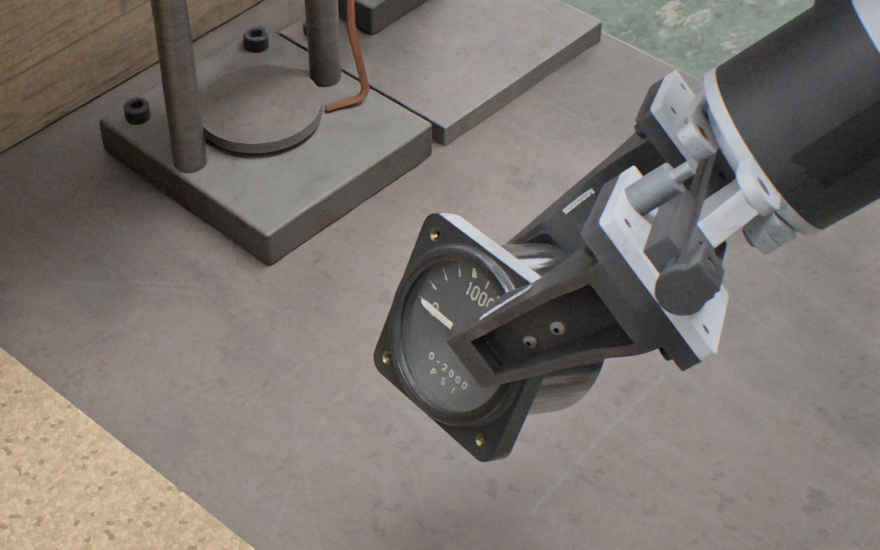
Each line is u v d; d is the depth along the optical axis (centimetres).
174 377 68.9
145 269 74.0
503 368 46.9
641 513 61.9
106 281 73.6
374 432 65.9
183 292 72.7
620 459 63.9
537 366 45.3
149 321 71.5
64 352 70.5
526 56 81.5
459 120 78.4
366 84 77.7
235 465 65.1
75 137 81.4
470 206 75.4
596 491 62.8
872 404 65.0
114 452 65.8
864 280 70.0
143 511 63.4
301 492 63.9
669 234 40.8
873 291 69.5
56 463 65.6
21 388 68.7
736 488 62.5
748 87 44.1
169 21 69.6
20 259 75.1
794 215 44.3
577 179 76.2
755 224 44.4
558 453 64.4
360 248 73.9
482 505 62.8
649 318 41.4
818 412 64.9
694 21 225.5
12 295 73.4
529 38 82.6
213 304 72.0
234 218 73.5
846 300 69.3
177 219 76.3
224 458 65.5
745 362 67.1
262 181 74.8
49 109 81.6
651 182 42.1
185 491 64.4
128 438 66.6
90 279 73.7
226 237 75.1
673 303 39.6
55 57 80.1
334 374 68.3
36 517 63.6
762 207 42.5
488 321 45.6
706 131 45.0
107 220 76.6
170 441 66.3
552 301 44.9
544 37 82.6
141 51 84.2
